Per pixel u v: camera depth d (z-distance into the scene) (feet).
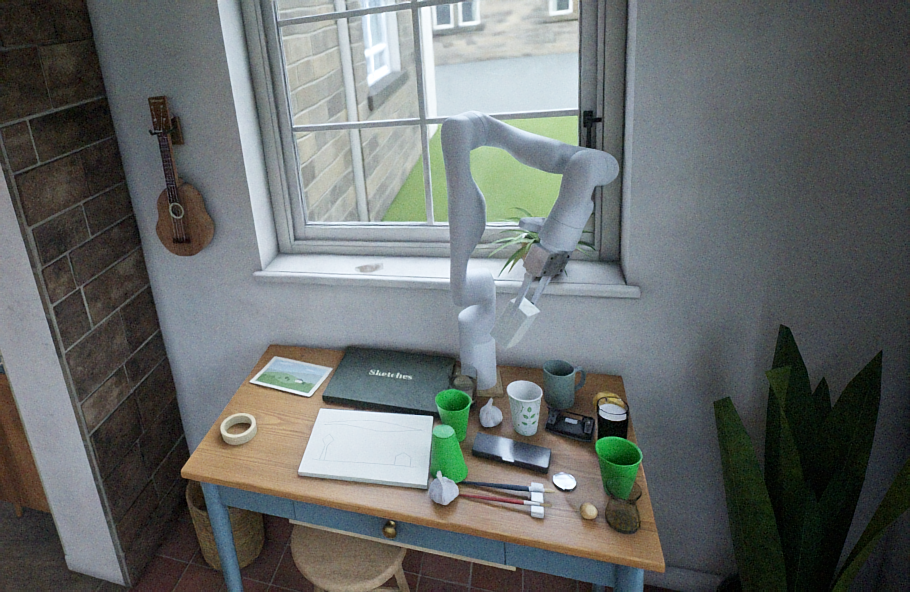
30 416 6.208
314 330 6.341
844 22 3.951
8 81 5.111
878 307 4.411
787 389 4.220
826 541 4.105
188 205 6.090
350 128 6.042
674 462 5.374
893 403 4.582
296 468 4.650
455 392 4.759
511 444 4.495
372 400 5.210
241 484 4.593
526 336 5.492
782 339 4.170
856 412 4.058
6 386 6.738
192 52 5.781
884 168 4.128
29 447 6.968
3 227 5.408
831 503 3.962
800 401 4.193
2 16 5.056
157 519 6.995
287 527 7.058
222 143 5.995
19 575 6.935
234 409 5.462
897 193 4.147
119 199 6.462
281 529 7.043
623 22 4.811
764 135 4.318
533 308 4.213
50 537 7.408
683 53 4.333
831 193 4.286
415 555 6.473
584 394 5.001
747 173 4.434
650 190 4.711
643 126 4.581
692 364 5.033
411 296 5.788
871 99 4.031
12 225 5.357
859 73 4.009
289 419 5.221
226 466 4.777
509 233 5.764
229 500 4.900
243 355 6.818
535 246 3.994
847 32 3.962
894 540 4.812
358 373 5.617
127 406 6.505
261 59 6.055
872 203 4.218
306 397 5.484
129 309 6.581
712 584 5.568
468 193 4.607
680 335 4.991
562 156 3.945
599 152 3.767
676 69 4.381
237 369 6.922
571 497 4.040
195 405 7.371
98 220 6.151
